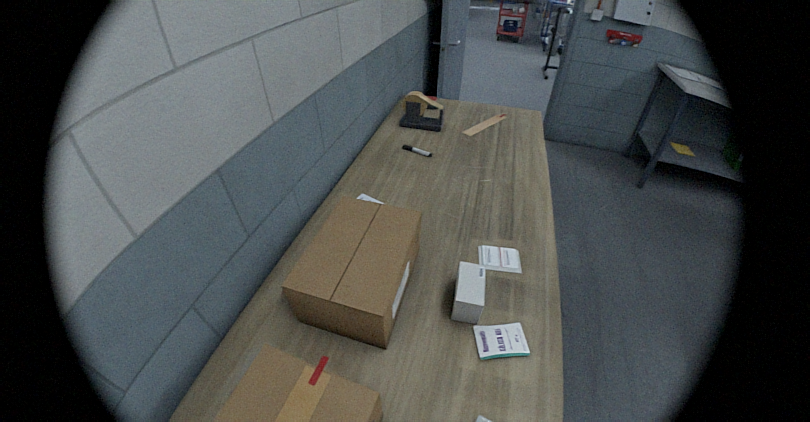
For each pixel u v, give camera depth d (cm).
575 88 263.3
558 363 62.2
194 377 61.3
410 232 71.6
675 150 234.2
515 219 95.6
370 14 111.9
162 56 42.8
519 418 54.6
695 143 244.9
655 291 168.5
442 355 64.7
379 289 60.1
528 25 763.3
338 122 105.7
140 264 46.2
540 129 140.2
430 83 244.5
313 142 92.6
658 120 253.8
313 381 47.1
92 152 35.9
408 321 70.8
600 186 245.5
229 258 67.2
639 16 203.4
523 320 70.2
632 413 120.4
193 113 51.1
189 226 55.1
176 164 49.9
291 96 77.6
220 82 55.3
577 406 126.2
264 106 68.7
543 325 69.0
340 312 60.4
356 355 65.0
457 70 256.4
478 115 151.5
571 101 271.7
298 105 81.4
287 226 87.8
